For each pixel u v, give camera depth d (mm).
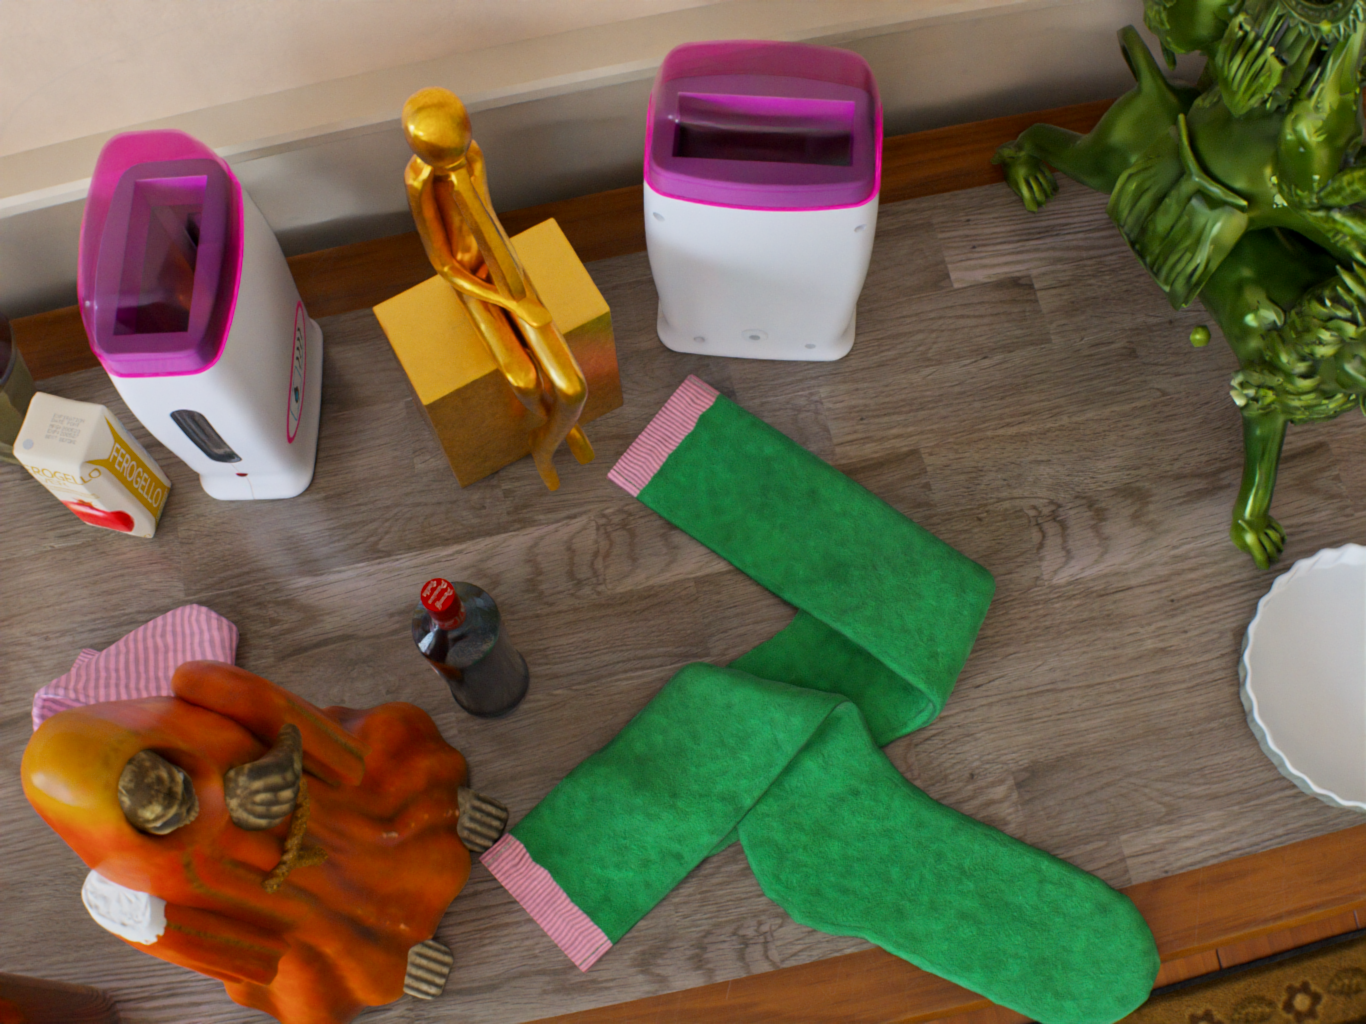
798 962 722
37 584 805
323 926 614
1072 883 723
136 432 835
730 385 830
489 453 791
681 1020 716
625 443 821
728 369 834
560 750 763
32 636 795
